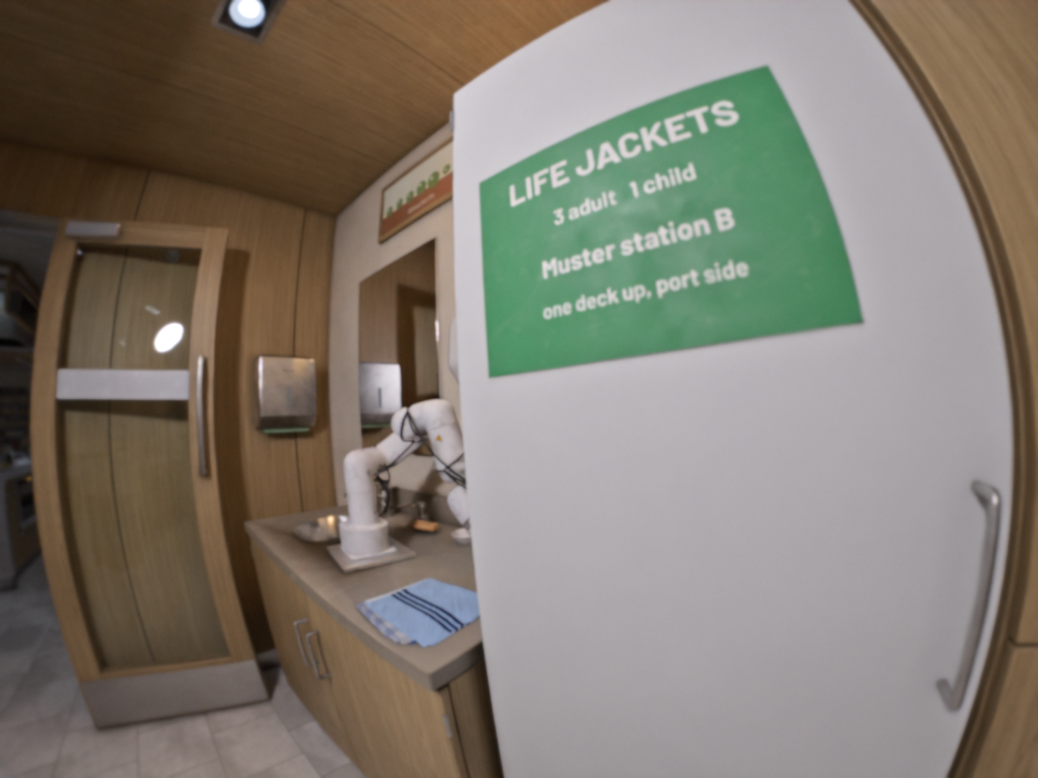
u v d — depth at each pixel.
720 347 0.311
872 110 0.202
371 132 1.295
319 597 0.639
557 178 0.423
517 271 0.456
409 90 1.102
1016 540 0.132
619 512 0.365
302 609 0.767
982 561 0.129
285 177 1.452
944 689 0.129
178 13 0.483
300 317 1.717
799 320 0.266
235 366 1.422
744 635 0.271
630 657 0.341
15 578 0.984
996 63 0.110
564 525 0.404
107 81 0.551
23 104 0.426
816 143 0.244
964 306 0.170
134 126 0.782
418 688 0.453
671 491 0.333
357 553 0.838
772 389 0.281
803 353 0.265
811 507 0.252
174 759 0.536
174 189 1.154
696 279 0.324
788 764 0.205
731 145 0.295
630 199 0.365
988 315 0.155
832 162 0.237
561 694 0.389
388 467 0.970
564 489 0.407
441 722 0.422
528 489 0.437
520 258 0.454
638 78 0.355
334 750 0.821
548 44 0.440
